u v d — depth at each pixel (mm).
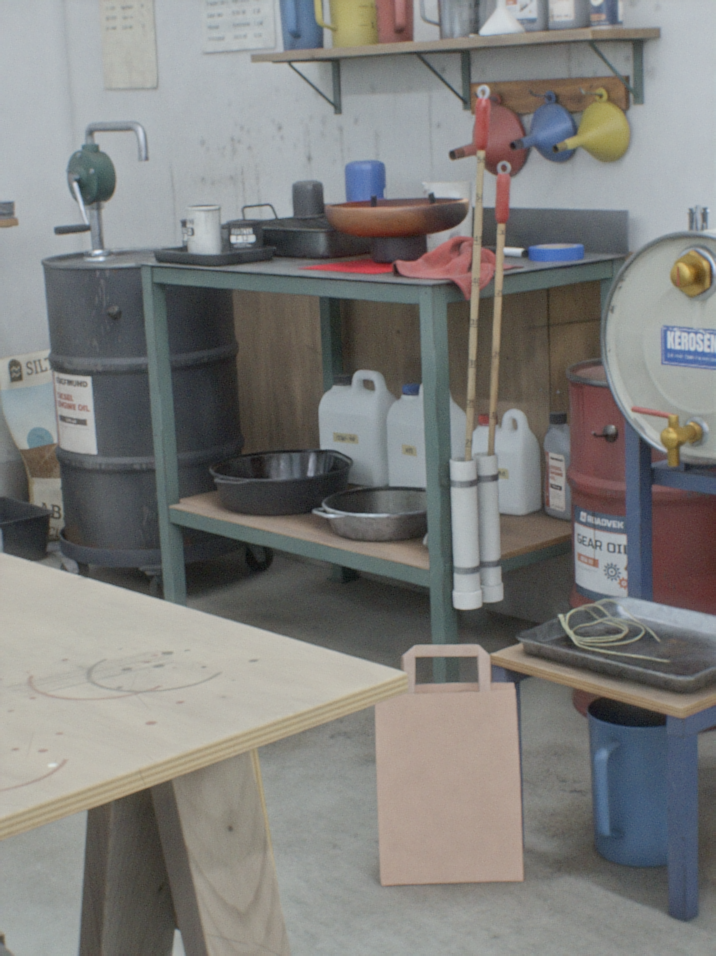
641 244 3648
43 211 5113
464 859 2731
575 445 3336
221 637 1578
